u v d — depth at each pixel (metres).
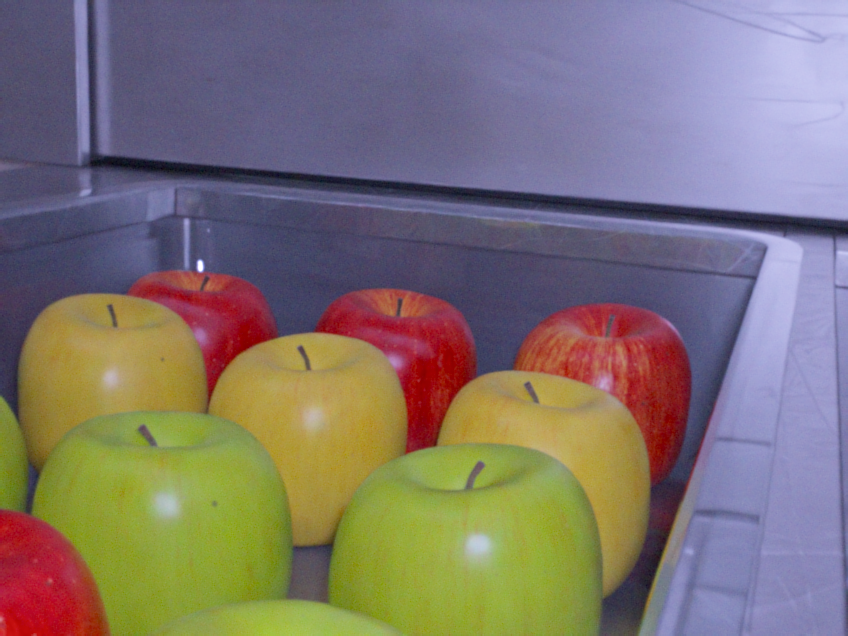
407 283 0.582
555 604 0.271
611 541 0.343
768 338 0.323
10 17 0.651
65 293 0.535
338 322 0.465
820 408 0.259
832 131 0.530
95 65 0.655
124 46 0.646
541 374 0.385
